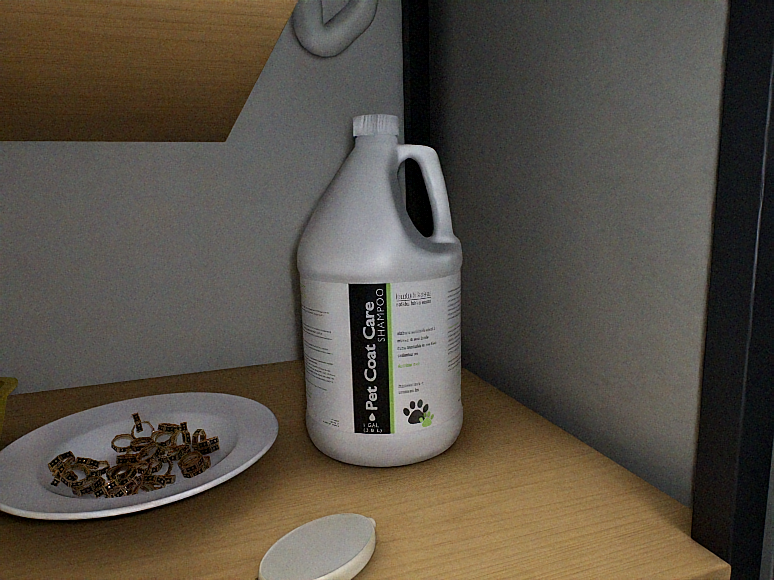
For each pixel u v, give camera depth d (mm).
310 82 782
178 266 763
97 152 709
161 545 384
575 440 526
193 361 790
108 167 716
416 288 455
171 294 766
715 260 339
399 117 833
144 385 718
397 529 394
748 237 318
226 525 405
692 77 397
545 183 574
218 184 763
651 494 430
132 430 522
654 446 462
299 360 809
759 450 341
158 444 510
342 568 332
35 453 468
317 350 483
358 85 805
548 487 444
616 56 465
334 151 809
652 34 428
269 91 766
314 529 371
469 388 673
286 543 357
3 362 711
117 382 733
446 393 490
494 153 666
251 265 795
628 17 449
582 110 511
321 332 475
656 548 365
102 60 296
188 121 533
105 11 220
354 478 467
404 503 427
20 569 363
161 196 742
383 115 479
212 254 775
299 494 444
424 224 814
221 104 443
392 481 460
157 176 737
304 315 498
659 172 433
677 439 438
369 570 352
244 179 774
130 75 332
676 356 432
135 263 744
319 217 477
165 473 467
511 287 654
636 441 481
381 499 433
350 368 465
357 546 352
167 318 769
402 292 451
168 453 495
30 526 411
